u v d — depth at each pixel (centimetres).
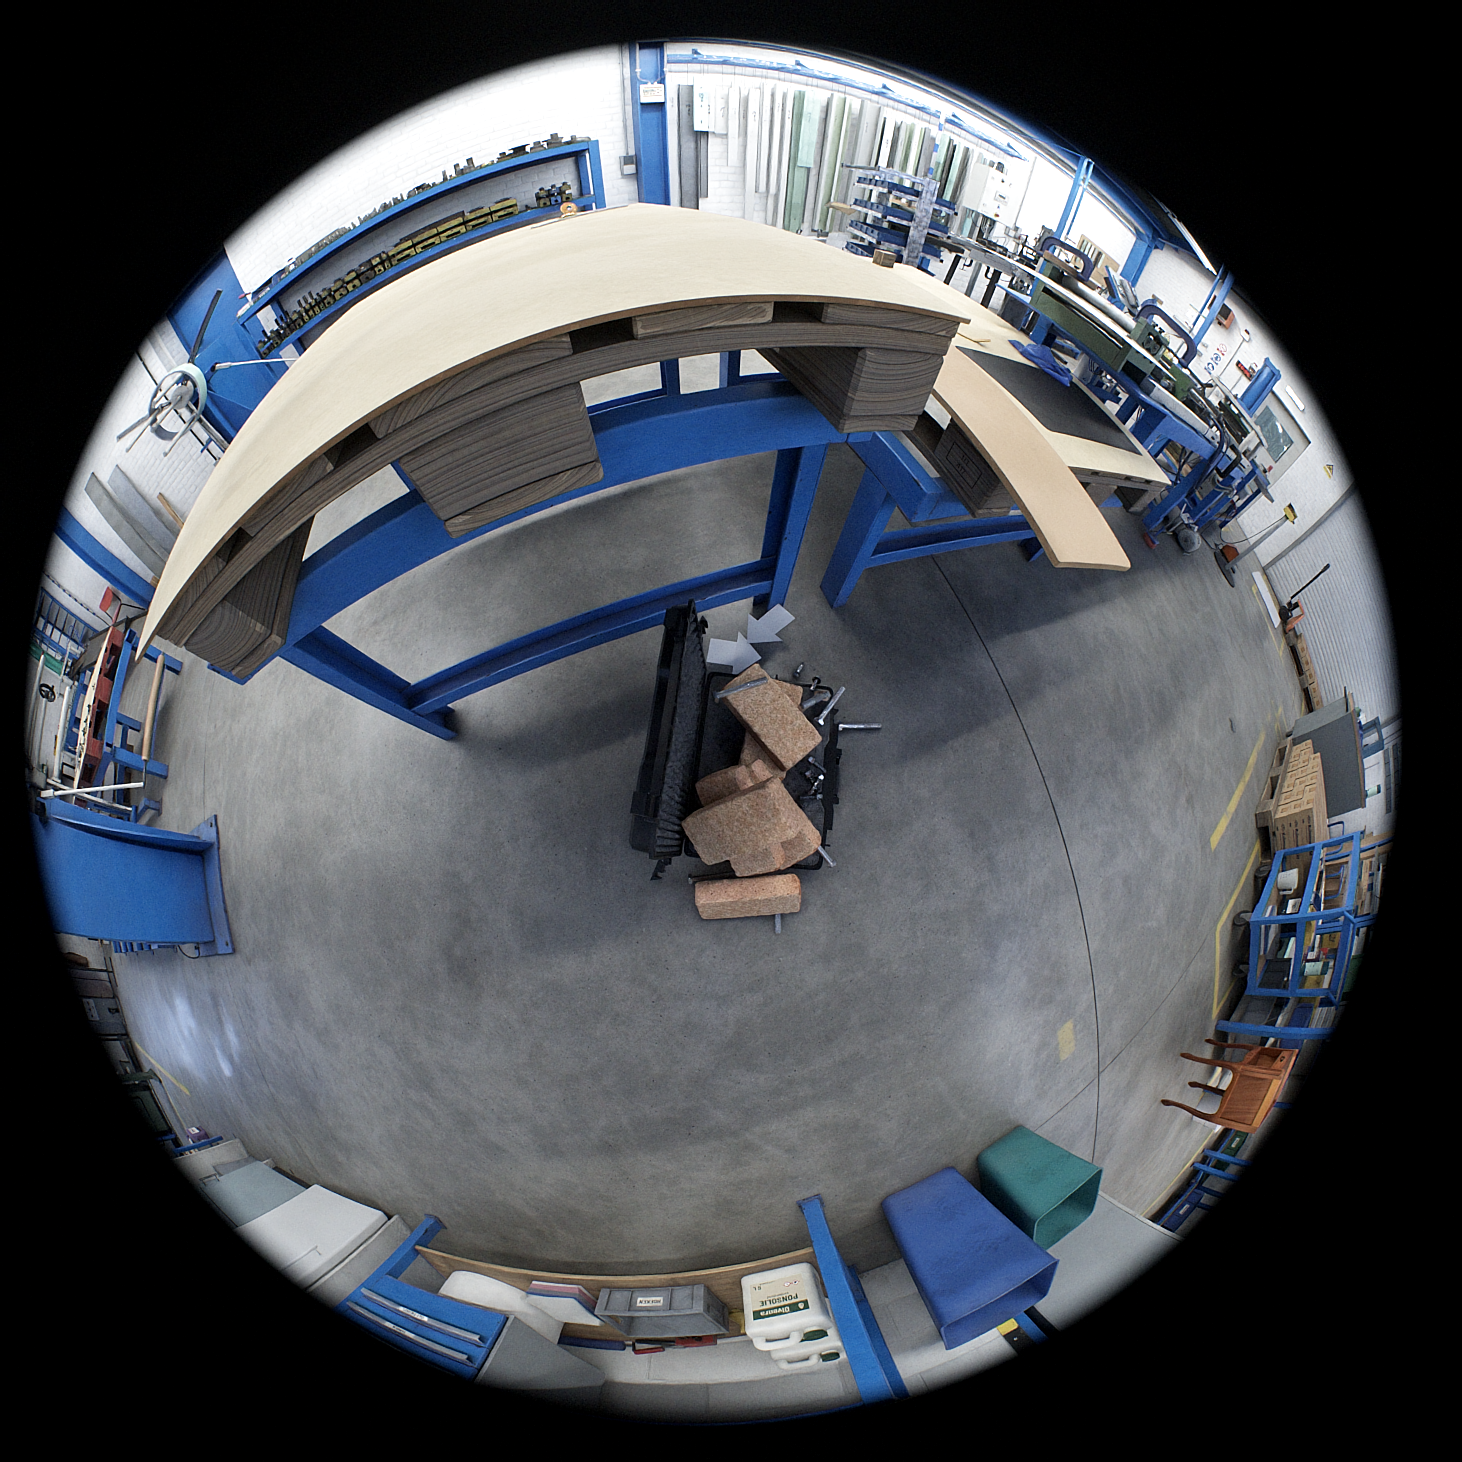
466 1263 34.3
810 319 20.7
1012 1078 72.8
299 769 95.6
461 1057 75.8
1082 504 38.1
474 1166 64.1
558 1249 54.4
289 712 100.9
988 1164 58.2
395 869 89.1
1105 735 100.4
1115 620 113.3
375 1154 58.7
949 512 63.5
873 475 67.9
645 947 86.5
